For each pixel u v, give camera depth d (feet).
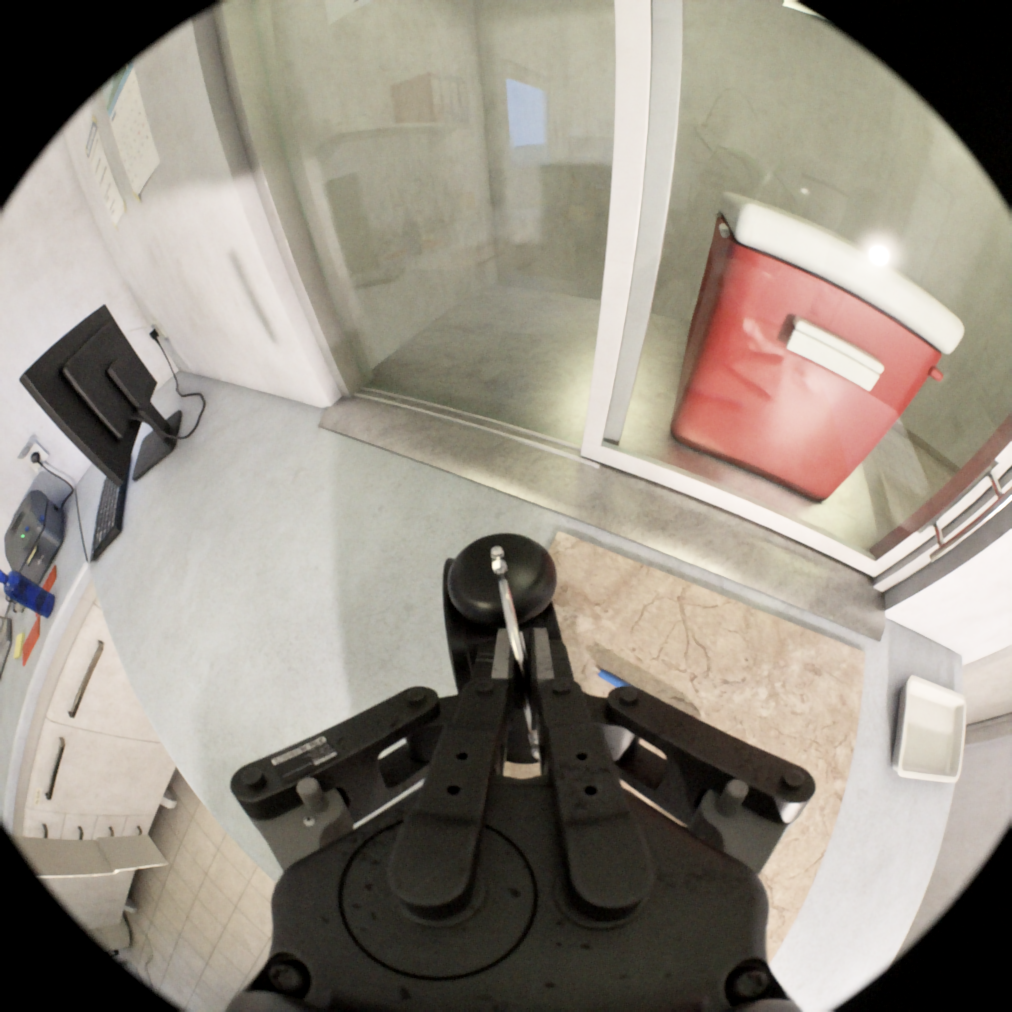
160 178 0.672
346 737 0.217
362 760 0.208
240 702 1.020
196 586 1.315
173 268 1.332
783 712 0.883
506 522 1.419
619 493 1.409
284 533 1.458
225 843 2.308
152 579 1.343
